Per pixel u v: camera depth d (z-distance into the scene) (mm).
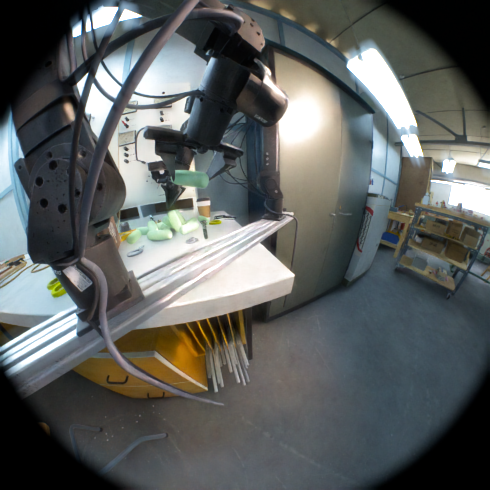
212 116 113
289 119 427
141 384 282
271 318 948
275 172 322
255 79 83
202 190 783
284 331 858
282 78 333
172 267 149
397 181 1809
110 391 312
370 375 417
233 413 380
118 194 78
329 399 382
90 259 58
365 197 823
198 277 158
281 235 649
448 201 1602
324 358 615
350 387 403
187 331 467
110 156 73
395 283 1087
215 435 270
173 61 350
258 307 1061
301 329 855
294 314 999
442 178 1601
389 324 679
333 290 1205
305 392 451
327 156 561
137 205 494
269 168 322
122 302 81
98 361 176
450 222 621
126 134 377
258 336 837
